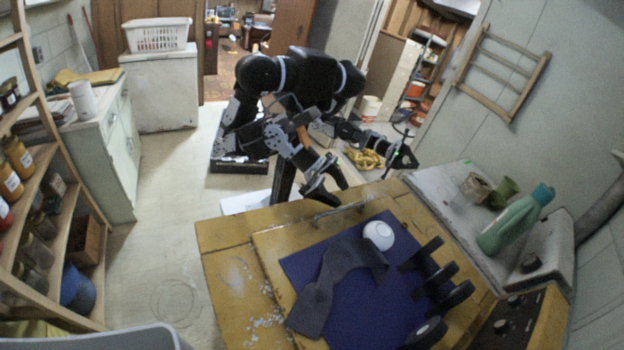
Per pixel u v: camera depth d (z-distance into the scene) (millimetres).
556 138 674
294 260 432
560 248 408
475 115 1061
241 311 350
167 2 1686
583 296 311
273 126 425
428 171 856
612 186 397
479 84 995
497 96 918
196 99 2007
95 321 721
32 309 401
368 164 2442
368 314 372
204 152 1995
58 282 516
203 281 1161
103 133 860
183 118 2073
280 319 355
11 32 411
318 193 417
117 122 1082
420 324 366
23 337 283
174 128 2097
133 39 1373
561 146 656
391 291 416
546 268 381
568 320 303
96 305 779
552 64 607
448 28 3080
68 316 500
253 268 419
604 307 197
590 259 398
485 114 1005
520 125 837
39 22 614
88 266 901
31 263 499
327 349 316
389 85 2954
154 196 1501
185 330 931
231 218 495
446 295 404
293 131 454
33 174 519
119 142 1102
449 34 3103
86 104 726
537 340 207
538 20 591
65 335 447
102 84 1016
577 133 571
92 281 855
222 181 1781
